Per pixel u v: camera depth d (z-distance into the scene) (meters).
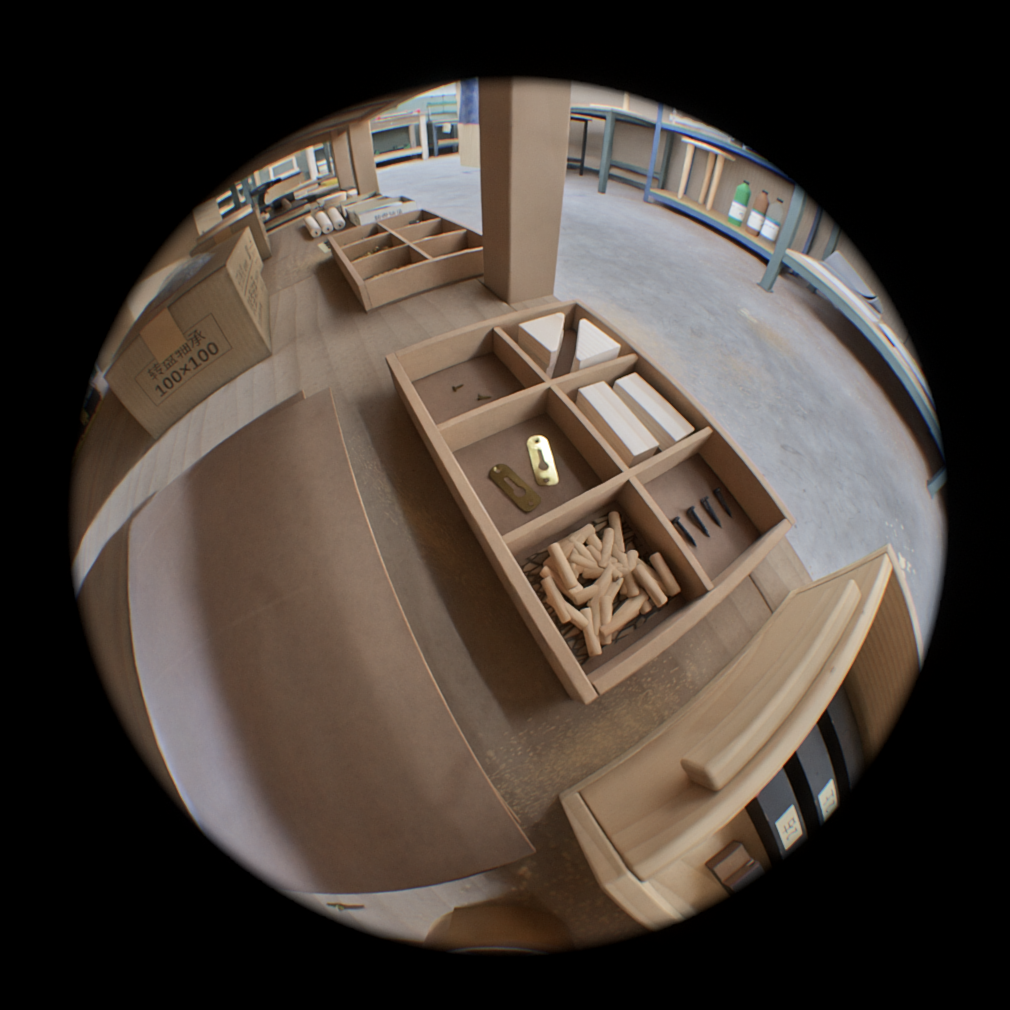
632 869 0.065
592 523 0.233
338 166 0.815
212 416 0.296
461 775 0.142
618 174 1.485
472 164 1.769
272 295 0.428
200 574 0.184
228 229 0.398
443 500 0.247
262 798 0.122
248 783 0.125
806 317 0.757
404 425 0.278
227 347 0.284
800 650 0.108
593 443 0.234
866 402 0.577
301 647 0.169
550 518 0.201
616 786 0.134
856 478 0.450
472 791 0.138
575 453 0.259
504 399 0.242
